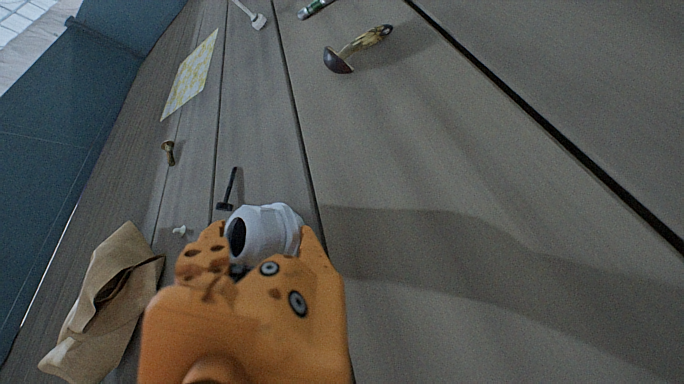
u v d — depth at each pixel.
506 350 0.086
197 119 0.385
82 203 0.720
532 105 0.112
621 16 0.104
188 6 1.024
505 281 0.093
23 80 0.810
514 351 0.085
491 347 0.088
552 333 0.081
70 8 8.061
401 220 0.126
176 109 0.486
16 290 0.582
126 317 0.228
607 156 0.090
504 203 0.103
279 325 0.058
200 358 0.060
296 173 0.191
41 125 0.786
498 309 0.091
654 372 0.067
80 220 0.638
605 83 0.099
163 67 0.794
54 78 0.889
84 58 1.020
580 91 0.102
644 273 0.075
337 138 0.178
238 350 0.058
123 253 0.245
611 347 0.073
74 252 0.539
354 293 0.126
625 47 0.099
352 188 0.153
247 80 0.324
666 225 0.077
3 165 0.672
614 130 0.092
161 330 0.063
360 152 0.160
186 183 0.313
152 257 0.259
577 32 0.112
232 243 0.139
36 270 0.622
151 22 1.128
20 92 0.787
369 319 0.117
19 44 6.349
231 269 0.087
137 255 0.254
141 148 0.539
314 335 0.060
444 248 0.110
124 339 0.227
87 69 1.005
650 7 0.099
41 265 0.633
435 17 0.168
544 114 0.108
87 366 0.213
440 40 0.156
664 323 0.069
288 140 0.215
